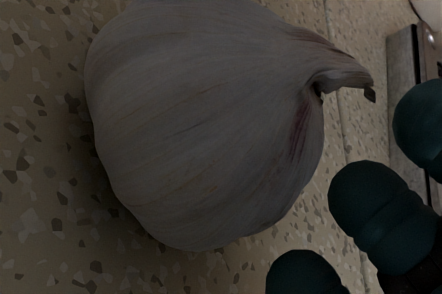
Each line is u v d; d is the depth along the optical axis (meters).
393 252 0.080
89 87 0.088
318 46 0.086
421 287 0.078
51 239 0.088
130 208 0.089
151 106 0.077
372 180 0.083
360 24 0.265
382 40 0.285
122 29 0.082
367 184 0.083
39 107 0.096
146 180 0.081
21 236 0.084
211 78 0.077
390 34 0.302
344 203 0.084
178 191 0.079
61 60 0.104
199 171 0.078
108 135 0.083
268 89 0.081
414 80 0.252
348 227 0.085
